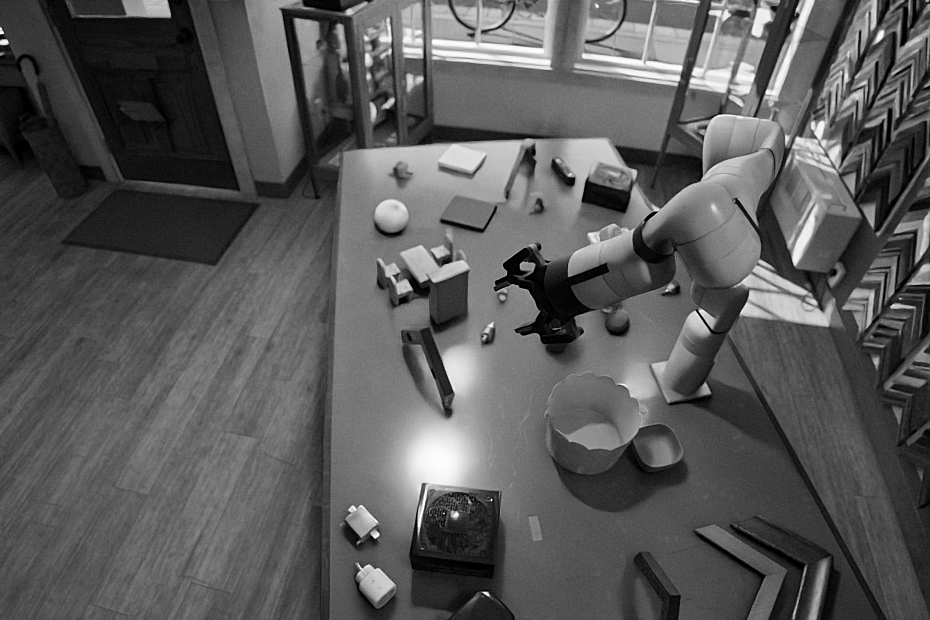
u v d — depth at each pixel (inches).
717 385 50.74
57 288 104.70
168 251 113.12
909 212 79.99
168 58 106.09
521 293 58.98
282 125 119.32
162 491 75.59
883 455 79.84
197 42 102.71
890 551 70.80
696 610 36.42
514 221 67.84
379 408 48.34
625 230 66.28
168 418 84.45
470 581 37.92
